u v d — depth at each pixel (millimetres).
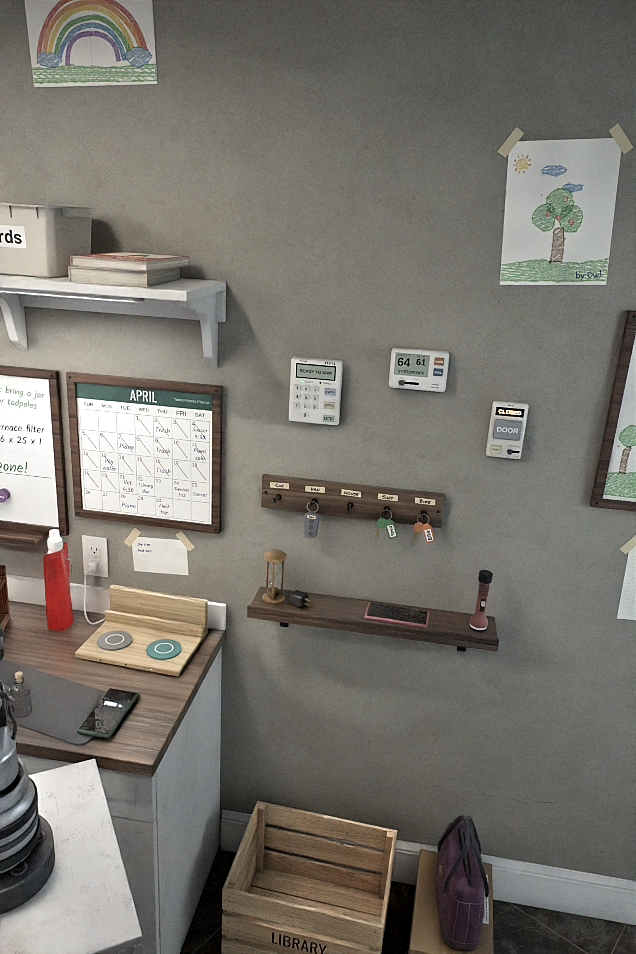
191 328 1687
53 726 1531
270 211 1573
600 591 1734
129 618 1885
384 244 1557
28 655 1773
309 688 1960
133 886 1609
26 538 1866
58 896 1164
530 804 1966
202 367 1713
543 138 1442
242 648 1953
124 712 1571
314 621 1734
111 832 1288
